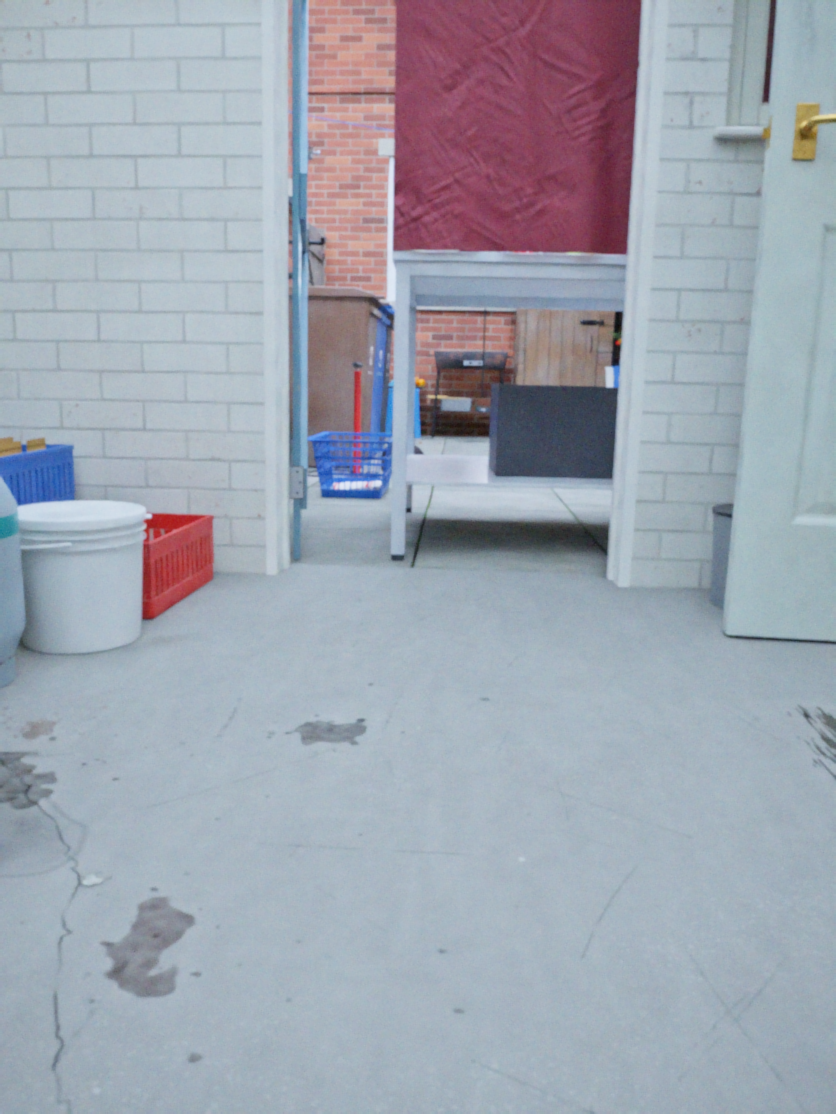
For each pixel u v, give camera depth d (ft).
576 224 7.427
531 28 7.156
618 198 7.445
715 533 6.660
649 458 7.108
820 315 5.409
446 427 27.123
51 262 7.079
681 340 6.906
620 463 7.373
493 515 11.177
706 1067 2.136
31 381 7.287
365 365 16.247
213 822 3.297
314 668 5.095
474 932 2.665
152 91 6.765
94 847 3.096
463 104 7.302
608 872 3.011
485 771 3.787
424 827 3.297
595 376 24.265
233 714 4.368
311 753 3.932
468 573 7.725
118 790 3.532
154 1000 2.334
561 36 7.155
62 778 3.623
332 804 3.461
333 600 6.678
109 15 6.668
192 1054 2.147
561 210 7.435
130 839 3.158
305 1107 1.996
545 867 3.036
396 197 7.484
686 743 4.124
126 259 7.038
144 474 7.390
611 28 7.144
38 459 6.539
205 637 5.654
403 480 8.036
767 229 5.325
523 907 2.799
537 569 7.965
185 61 6.705
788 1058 2.166
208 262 7.005
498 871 3.006
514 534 9.810
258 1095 2.027
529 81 7.233
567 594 7.027
